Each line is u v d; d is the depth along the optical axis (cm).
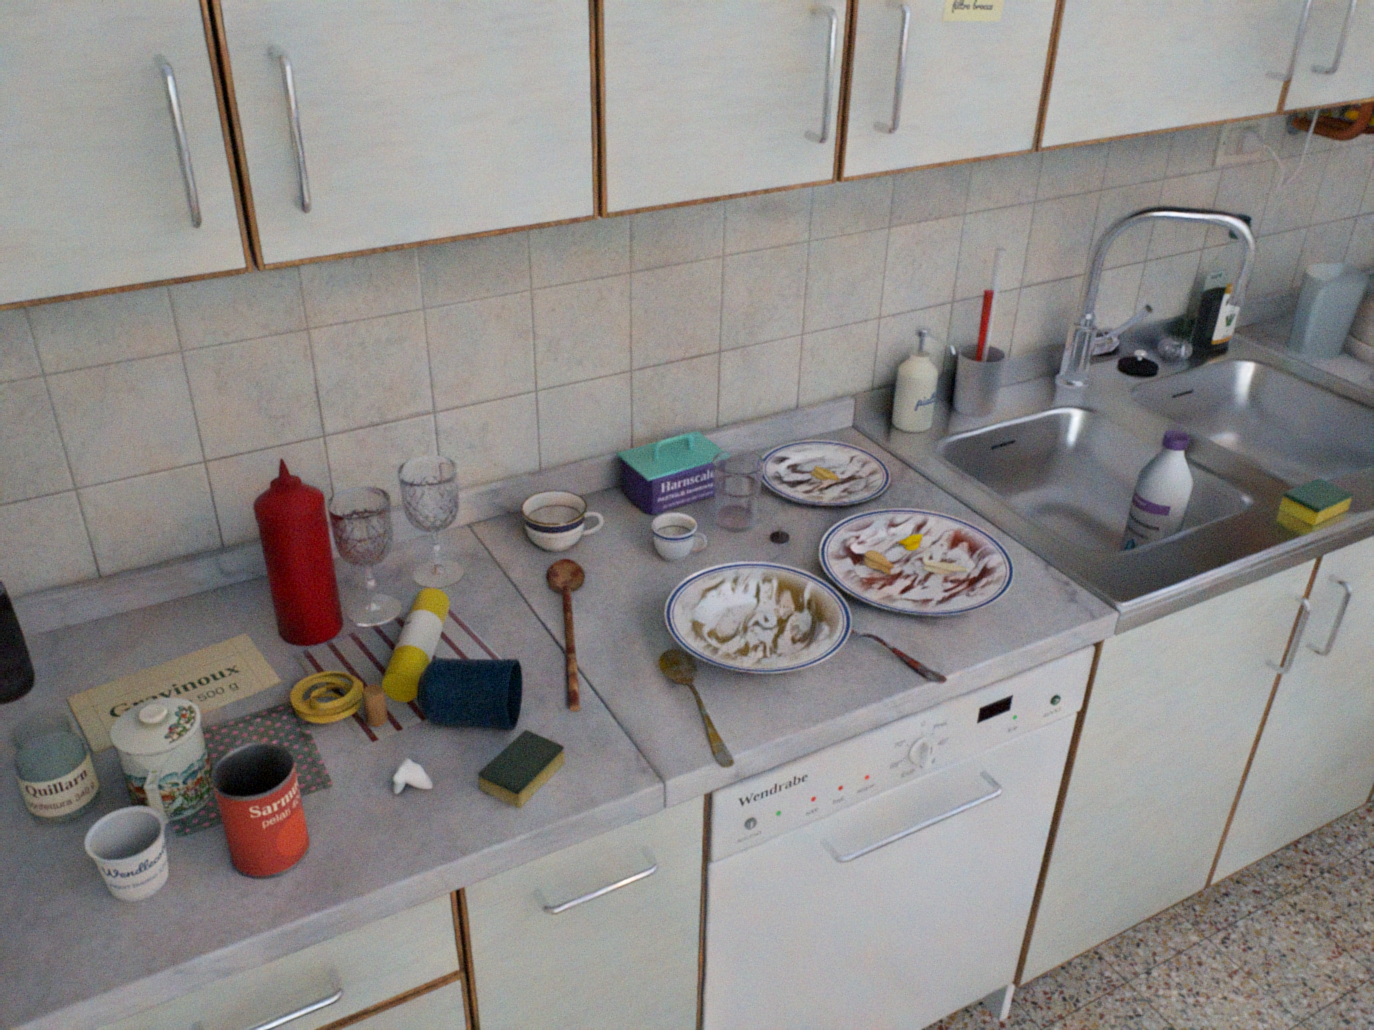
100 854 116.2
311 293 150.9
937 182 191.3
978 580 162.6
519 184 121.3
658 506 177.0
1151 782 190.4
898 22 134.1
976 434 202.6
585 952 141.2
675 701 142.4
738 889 150.5
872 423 203.9
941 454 196.5
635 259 171.2
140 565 156.6
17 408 140.5
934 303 203.0
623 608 157.9
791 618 155.2
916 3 134.1
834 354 197.5
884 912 169.9
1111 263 219.6
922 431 201.4
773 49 128.1
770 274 183.8
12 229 101.4
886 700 143.4
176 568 155.9
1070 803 180.9
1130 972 217.1
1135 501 189.5
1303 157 220.6
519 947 135.1
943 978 187.4
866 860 161.5
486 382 168.7
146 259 107.6
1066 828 183.8
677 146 127.9
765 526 175.6
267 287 148.0
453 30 111.3
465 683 133.8
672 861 141.2
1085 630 157.0
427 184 116.8
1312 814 228.0
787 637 152.0
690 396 187.2
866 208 186.8
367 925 122.2
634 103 123.3
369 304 155.3
